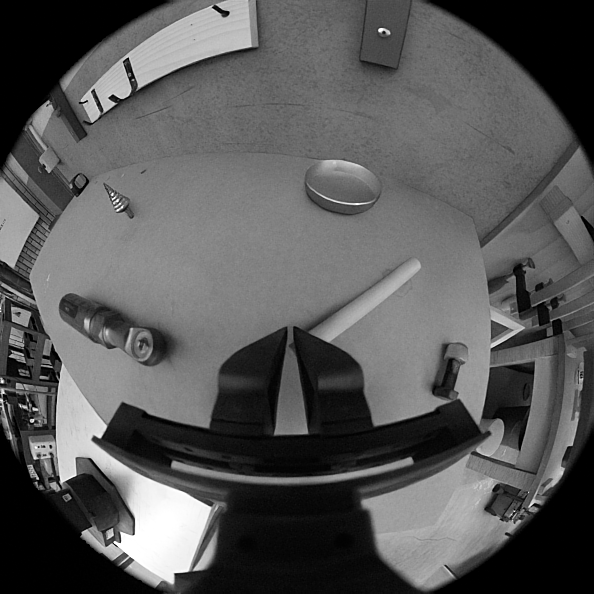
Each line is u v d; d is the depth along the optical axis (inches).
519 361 15.32
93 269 7.18
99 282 6.85
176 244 7.44
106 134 7.46
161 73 3.61
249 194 8.43
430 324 6.17
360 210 7.53
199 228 7.72
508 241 7.50
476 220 8.50
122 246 7.61
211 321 6.23
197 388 5.41
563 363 6.40
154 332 5.03
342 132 7.56
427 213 8.23
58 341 5.48
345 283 6.73
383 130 6.64
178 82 4.92
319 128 7.70
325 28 2.27
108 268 7.14
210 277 6.83
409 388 5.39
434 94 3.68
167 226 7.88
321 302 6.48
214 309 6.39
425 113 4.79
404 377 5.54
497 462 10.44
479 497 18.49
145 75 3.33
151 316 6.26
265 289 6.65
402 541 17.33
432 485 3.82
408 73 3.32
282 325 6.21
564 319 8.12
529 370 28.62
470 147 4.98
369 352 5.88
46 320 5.87
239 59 4.09
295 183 8.69
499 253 8.76
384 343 5.97
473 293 6.62
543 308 6.97
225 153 10.24
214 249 7.27
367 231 7.59
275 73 4.94
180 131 8.71
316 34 2.65
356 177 8.71
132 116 6.56
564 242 3.77
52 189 19.96
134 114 6.44
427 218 8.08
